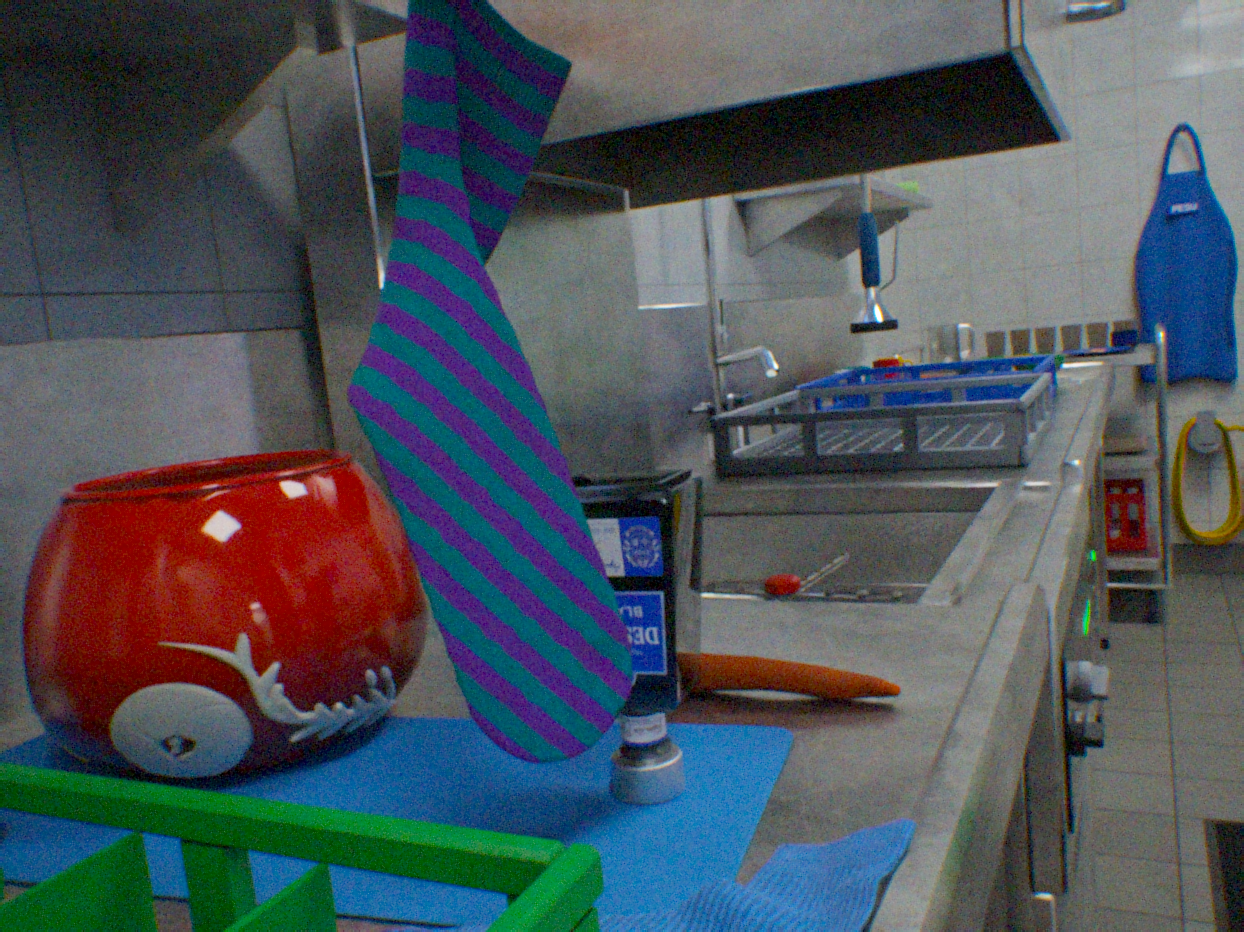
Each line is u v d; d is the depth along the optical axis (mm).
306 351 1153
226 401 1051
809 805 562
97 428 921
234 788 659
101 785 425
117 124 941
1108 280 3930
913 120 1434
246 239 1107
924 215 4171
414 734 721
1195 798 2275
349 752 700
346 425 1158
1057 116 1159
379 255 1104
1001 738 586
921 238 4191
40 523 871
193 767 637
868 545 1547
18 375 857
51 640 633
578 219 1495
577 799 594
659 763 579
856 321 1866
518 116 459
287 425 1125
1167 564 3369
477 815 587
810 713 691
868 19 854
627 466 1613
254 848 388
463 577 464
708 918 448
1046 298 4032
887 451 1662
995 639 733
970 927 472
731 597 1336
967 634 819
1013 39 811
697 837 536
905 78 1429
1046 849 906
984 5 816
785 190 2389
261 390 1093
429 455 453
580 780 619
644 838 541
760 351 1800
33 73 898
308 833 374
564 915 312
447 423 456
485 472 464
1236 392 3813
